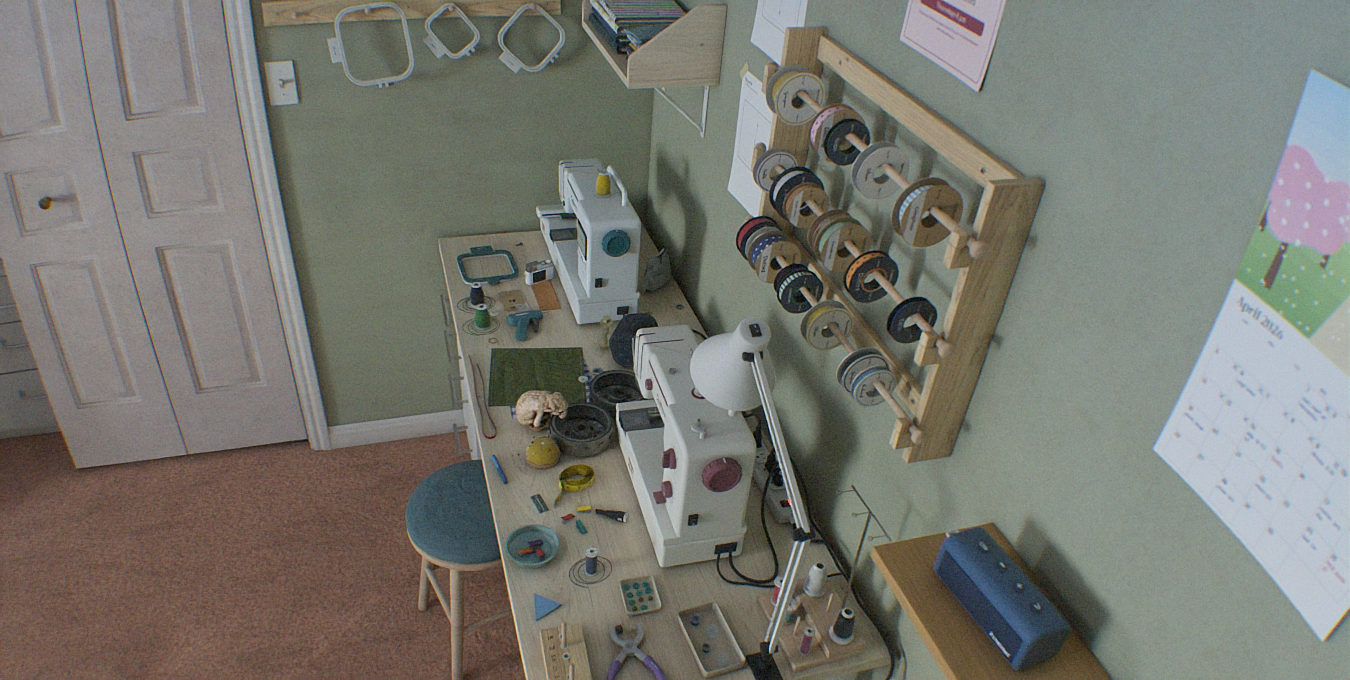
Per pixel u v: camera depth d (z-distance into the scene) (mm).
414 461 2886
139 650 2226
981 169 1143
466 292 2344
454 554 2004
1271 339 773
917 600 1117
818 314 1452
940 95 1235
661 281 2407
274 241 2435
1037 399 1120
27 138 2077
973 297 1134
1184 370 889
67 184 2194
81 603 2315
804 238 1701
